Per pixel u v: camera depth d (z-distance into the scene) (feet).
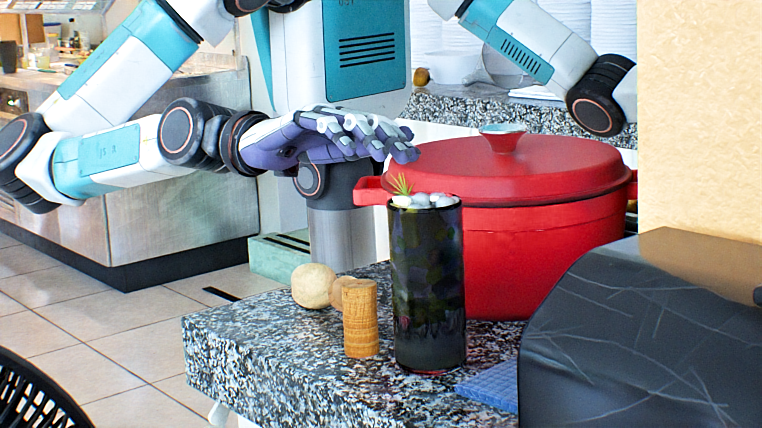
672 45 1.752
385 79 4.864
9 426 2.332
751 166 1.669
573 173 3.233
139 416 10.168
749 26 1.635
